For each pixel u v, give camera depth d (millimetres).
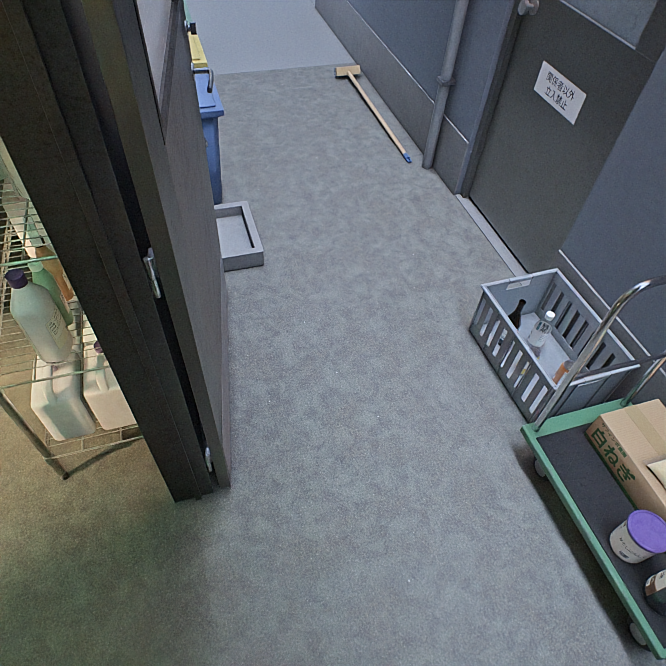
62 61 680
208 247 1658
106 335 1076
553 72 2107
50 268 1457
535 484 1861
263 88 3630
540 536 1744
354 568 1651
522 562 1688
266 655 1490
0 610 1530
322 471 1853
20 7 615
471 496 1821
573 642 1549
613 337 1960
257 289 2404
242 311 2314
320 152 3153
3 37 642
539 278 2179
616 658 1528
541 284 2219
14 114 711
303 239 2640
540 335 2145
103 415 1660
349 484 1827
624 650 1542
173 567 1627
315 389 2071
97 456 1848
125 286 992
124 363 1156
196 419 1760
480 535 1736
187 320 1113
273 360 2152
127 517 1718
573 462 1747
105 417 1671
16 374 2049
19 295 1250
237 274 2459
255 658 1485
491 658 1513
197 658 1478
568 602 1618
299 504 1774
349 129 3338
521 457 1926
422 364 2176
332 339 2237
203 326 1344
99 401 1601
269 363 2141
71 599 1557
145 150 803
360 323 2302
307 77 3767
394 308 2369
